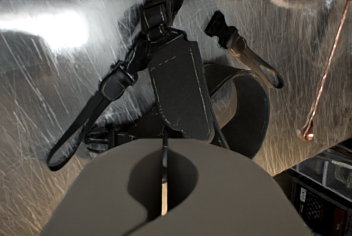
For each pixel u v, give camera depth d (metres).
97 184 0.086
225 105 0.461
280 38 0.477
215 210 0.075
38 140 0.330
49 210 0.364
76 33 0.314
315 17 0.504
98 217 0.071
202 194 0.082
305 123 0.592
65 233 0.066
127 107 0.374
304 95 0.560
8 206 0.336
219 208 0.076
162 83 0.317
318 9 0.501
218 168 0.098
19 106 0.308
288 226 0.069
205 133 0.295
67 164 0.357
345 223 1.770
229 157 0.109
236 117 0.451
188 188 0.110
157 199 0.128
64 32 0.308
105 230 0.067
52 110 0.327
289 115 0.556
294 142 0.593
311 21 0.502
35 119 0.321
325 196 1.788
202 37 0.398
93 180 0.088
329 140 0.663
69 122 0.341
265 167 0.570
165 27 0.294
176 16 0.368
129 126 0.384
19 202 0.341
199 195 0.081
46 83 0.315
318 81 0.569
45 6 0.291
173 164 0.121
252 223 0.070
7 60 0.289
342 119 0.663
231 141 0.417
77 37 0.316
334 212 1.772
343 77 0.609
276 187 0.086
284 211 0.075
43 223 0.366
